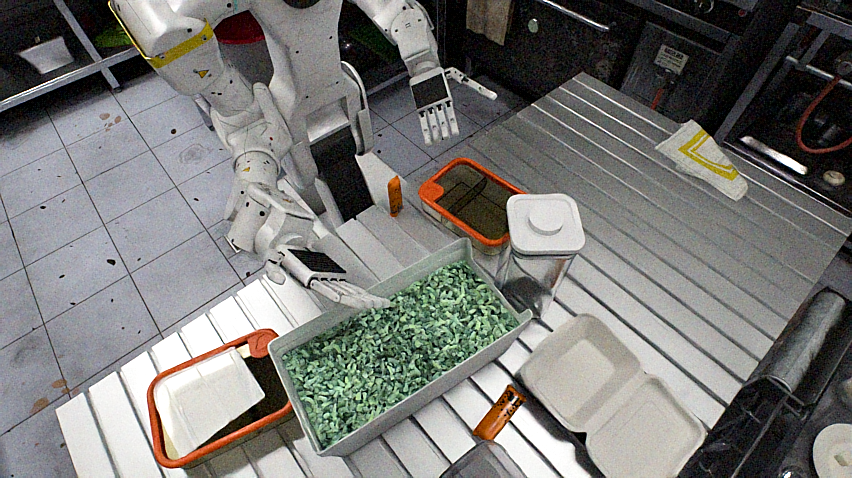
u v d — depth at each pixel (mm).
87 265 1746
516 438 679
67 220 1886
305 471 669
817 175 1675
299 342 663
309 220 671
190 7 631
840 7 1294
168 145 2151
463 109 2255
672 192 965
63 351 1533
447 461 673
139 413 723
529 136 1078
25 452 1338
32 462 1321
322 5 766
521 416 698
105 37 2386
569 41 1704
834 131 1752
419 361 646
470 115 2225
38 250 1795
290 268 600
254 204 655
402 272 692
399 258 878
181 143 2156
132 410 715
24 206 1940
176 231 1836
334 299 560
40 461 1323
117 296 1660
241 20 1799
